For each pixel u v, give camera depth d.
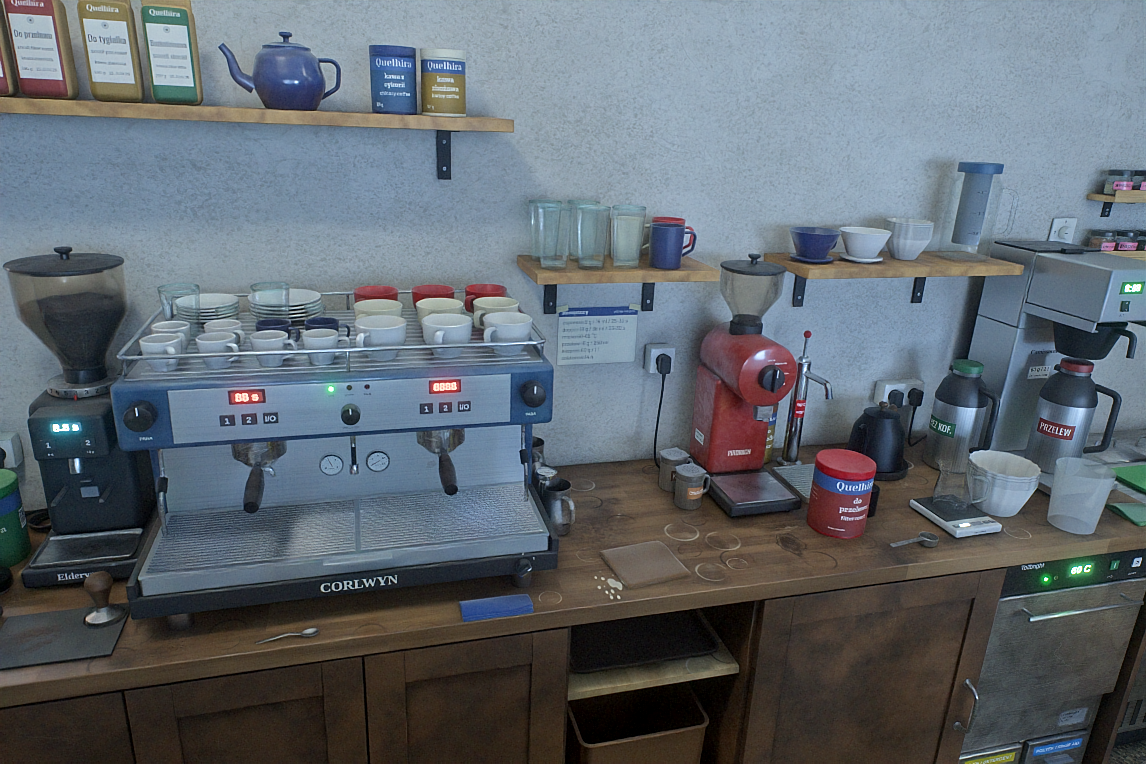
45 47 1.376
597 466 2.084
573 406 2.037
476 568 1.453
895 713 1.844
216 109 1.419
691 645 1.766
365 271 1.783
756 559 1.677
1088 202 2.262
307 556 1.372
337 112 1.475
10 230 1.574
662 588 1.560
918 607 1.748
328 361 1.377
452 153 1.750
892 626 1.746
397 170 1.730
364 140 1.692
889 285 2.175
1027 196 2.199
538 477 1.690
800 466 2.093
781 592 1.612
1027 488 1.851
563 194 1.847
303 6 1.581
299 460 1.535
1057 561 1.861
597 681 1.647
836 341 2.189
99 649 1.321
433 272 1.825
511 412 1.445
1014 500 1.870
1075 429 2.018
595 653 1.727
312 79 1.490
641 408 2.093
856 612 1.691
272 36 1.584
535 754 1.581
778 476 2.047
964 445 2.100
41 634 1.351
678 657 1.704
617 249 1.840
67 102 1.357
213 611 1.436
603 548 1.694
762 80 1.885
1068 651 1.976
